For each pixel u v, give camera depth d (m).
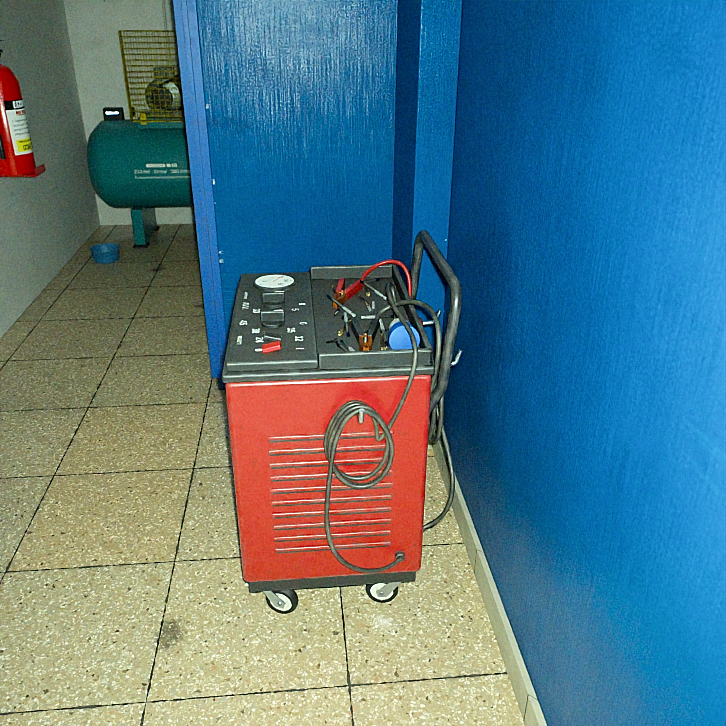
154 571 1.709
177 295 3.378
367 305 1.542
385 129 2.142
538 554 1.270
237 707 1.376
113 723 1.343
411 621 1.573
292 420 1.318
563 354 1.111
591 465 1.020
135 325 3.051
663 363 0.807
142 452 2.171
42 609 1.598
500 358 1.462
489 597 1.568
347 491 1.403
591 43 0.964
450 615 1.590
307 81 2.059
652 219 0.819
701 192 0.718
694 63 0.722
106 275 3.628
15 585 1.664
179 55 2.101
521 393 1.331
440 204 1.865
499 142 1.409
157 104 3.750
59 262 3.678
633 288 0.871
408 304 1.487
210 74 2.025
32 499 1.958
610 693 0.986
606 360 0.956
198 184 2.273
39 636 1.529
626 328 0.894
